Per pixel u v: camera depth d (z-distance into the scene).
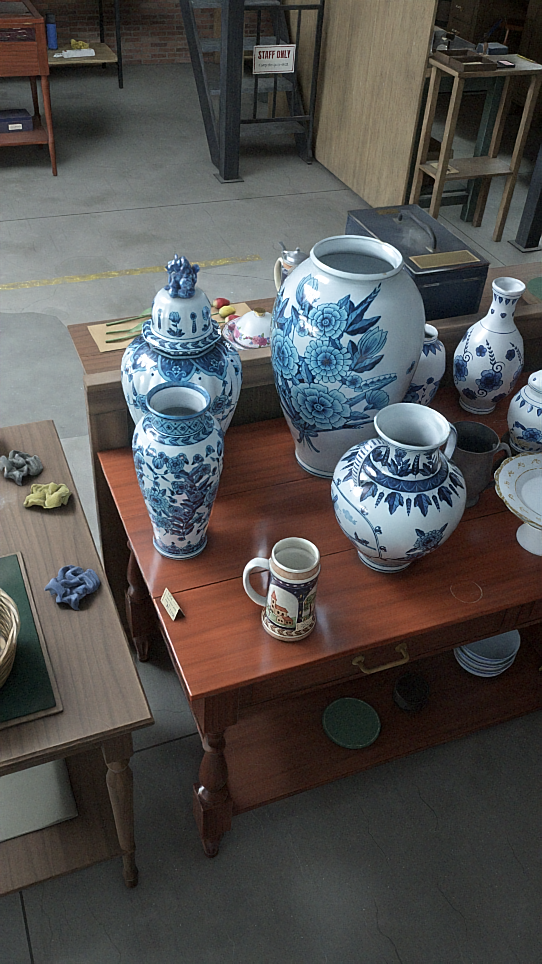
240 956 1.869
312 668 1.644
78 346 2.351
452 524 1.607
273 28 5.816
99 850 1.830
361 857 2.059
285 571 1.484
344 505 1.615
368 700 2.174
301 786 1.977
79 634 1.602
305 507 1.893
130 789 1.668
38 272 4.286
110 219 4.839
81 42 6.890
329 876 2.019
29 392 3.472
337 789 2.194
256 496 1.911
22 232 4.633
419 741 2.090
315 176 5.572
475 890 2.015
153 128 6.102
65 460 2.000
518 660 2.306
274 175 5.538
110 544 2.216
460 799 2.195
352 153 5.273
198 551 1.751
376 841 2.093
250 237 4.773
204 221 4.902
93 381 1.879
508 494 1.754
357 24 4.905
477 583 1.745
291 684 1.652
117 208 4.965
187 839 2.066
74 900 1.938
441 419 1.599
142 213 4.933
